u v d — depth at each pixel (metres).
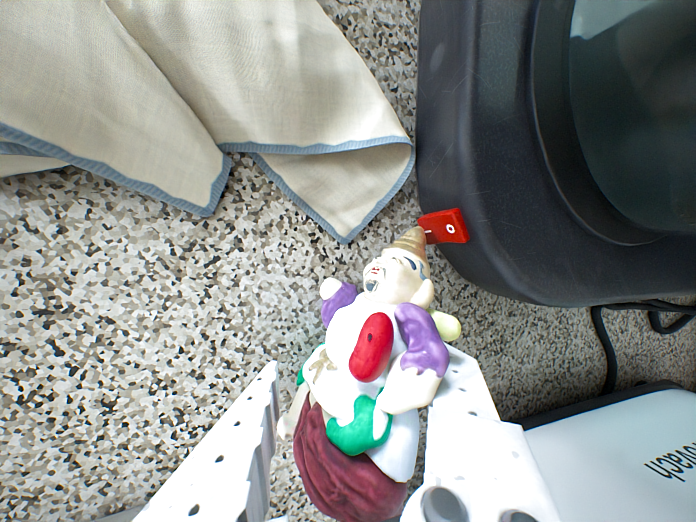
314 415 0.082
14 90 0.068
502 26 0.083
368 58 0.112
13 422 0.086
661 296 0.126
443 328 0.079
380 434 0.067
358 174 0.114
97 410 0.093
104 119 0.077
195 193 0.093
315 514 0.124
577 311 0.170
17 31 0.065
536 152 0.091
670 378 0.213
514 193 0.090
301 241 0.110
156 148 0.083
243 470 0.050
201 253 0.099
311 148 0.100
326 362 0.085
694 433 0.132
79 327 0.090
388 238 0.123
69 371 0.090
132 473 0.099
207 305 0.101
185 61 0.077
